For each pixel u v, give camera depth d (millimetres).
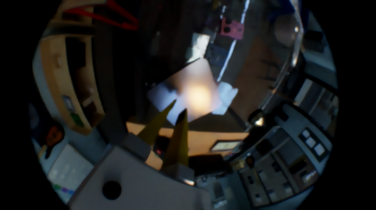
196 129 311
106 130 1603
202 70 146
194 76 151
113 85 1069
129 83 1086
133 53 885
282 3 69
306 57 814
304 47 498
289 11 72
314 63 684
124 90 1133
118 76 1008
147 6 106
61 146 514
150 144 54
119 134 1702
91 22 515
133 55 897
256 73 1174
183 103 183
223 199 1983
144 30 131
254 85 1304
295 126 1206
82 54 642
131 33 756
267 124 1708
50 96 396
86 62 751
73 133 790
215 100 187
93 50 745
